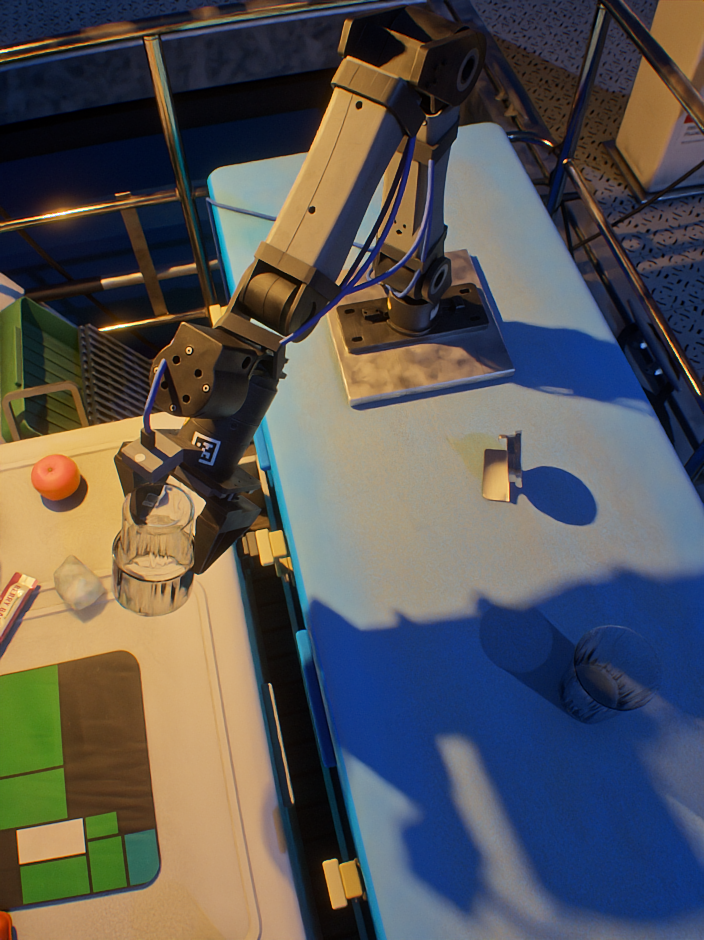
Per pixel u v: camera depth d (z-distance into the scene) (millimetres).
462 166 1198
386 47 637
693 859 711
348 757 768
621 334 1735
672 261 1873
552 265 1092
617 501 905
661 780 750
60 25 2421
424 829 732
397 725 781
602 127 2127
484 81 2233
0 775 903
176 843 871
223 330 693
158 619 1004
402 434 954
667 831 726
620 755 763
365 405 977
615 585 853
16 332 1303
